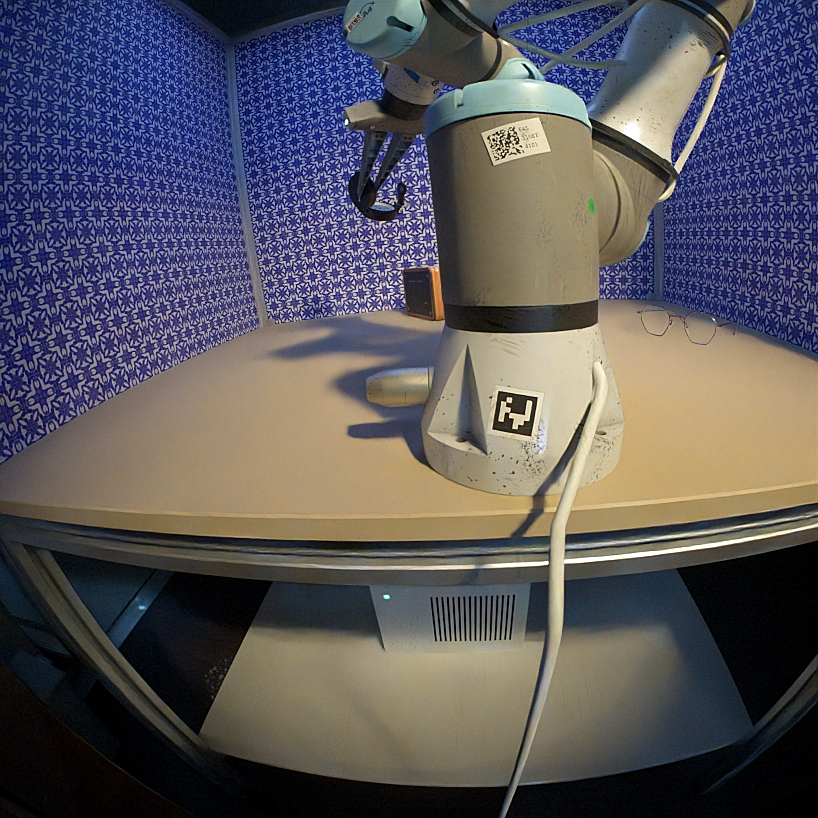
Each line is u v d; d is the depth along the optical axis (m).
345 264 0.973
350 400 0.368
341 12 0.654
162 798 0.336
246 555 0.247
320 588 0.985
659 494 0.184
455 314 0.203
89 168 0.421
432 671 0.733
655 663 0.650
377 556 0.237
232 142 0.825
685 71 0.153
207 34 0.603
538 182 0.152
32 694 0.225
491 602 0.688
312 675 0.742
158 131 0.557
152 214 0.593
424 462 0.245
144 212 0.571
